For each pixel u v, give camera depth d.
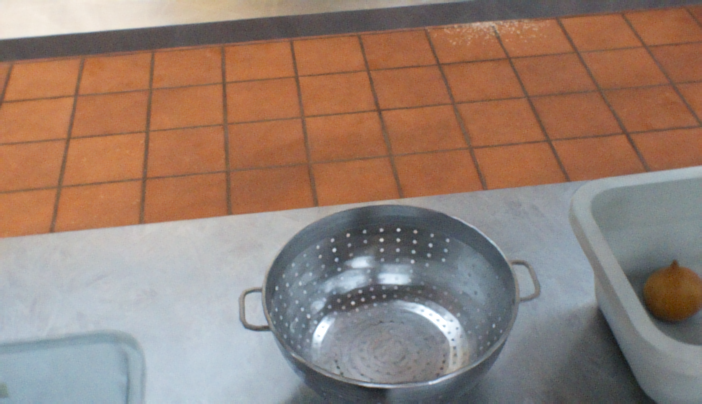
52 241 1.320
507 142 1.885
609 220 1.171
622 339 1.104
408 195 1.763
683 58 2.116
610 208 1.162
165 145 1.902
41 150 1.897
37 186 1.807
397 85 2.055
